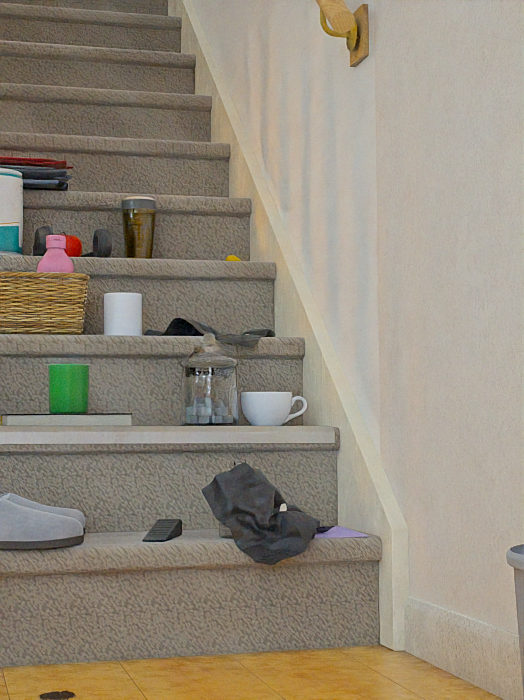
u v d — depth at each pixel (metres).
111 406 2.478
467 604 1.848
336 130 2.482
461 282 1.879
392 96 2.174
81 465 2.232
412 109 2.080
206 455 2.294
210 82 3.515
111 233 2.954
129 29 3.918
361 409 2.322
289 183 2.817
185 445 2.264
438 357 1.964
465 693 1.740
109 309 2.562
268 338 2.558
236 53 3.338
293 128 2.788
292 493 2.333
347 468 2.303
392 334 2.165
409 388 2.084
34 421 2.267
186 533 2.207
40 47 3.594
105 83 3.659
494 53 1.771
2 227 2.683
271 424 2.419
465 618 1.839
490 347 1.777
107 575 2.009
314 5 2.637
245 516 2.071
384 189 2.210
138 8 4.162
